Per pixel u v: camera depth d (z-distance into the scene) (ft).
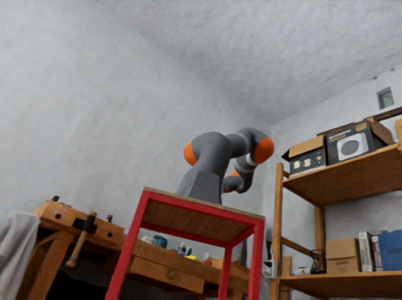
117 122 7.746
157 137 8.325
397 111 6.769
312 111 10.416
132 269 4.836
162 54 9.585
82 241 4.100
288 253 8.152
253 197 9.753
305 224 8.225
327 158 7.046
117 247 4.823
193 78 10.033
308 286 6.029
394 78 8.523
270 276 5.985
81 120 7.154
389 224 6.570
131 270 4.821
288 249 8.220
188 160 4.642
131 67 8.637
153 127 8.375
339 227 7.420
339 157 6.690
